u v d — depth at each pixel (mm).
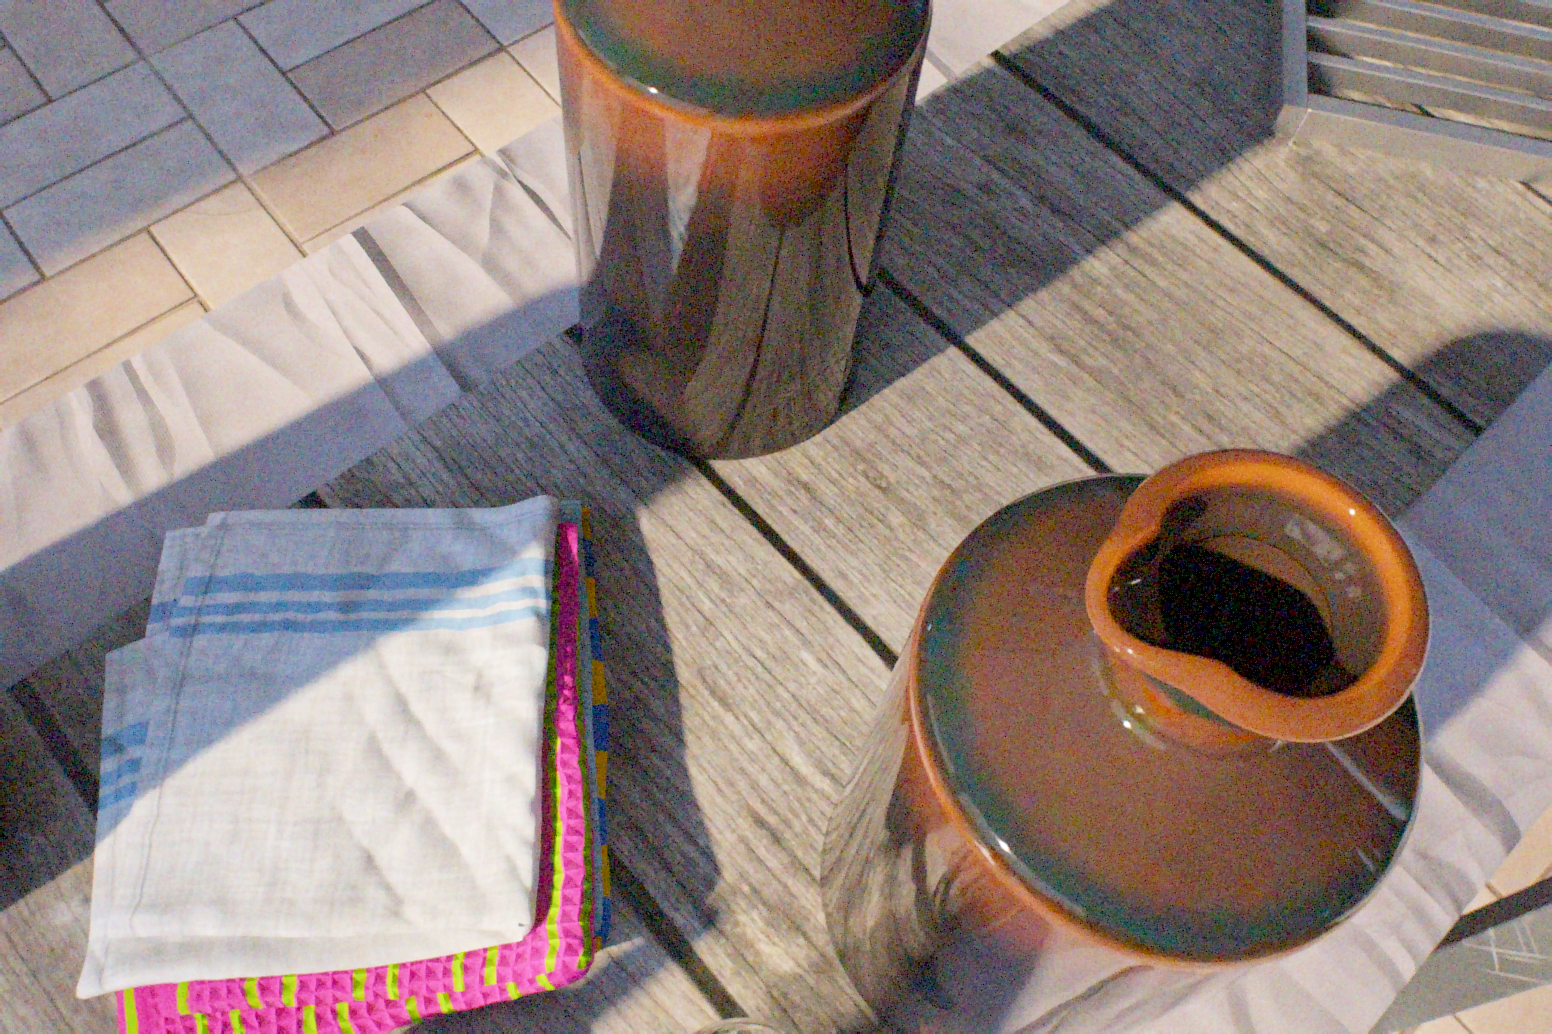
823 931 464
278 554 508
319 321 574
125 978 423
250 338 566
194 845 444
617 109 401
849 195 432
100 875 454
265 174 1607
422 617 489
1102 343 595
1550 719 516
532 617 483
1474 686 523
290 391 558
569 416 560
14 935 448
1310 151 659
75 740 481
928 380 580
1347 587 267
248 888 438
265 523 520
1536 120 667
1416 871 484
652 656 510
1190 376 589
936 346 589
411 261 592
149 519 526
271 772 457
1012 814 286
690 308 466
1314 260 626
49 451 534
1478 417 588
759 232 429
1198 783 278
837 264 462
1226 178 647
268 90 1672
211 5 1738
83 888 457
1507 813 496
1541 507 568
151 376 554
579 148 438
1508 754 508
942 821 301
